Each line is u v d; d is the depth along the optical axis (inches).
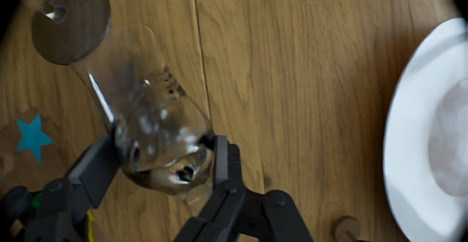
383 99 6.04
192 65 5.74
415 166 5.74
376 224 6.43
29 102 5.64
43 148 5.73
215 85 5.82
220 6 5.62
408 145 5.57
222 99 5.86
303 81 5.90
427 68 5.35
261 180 6.13
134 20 5.56
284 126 6.00
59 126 5.75
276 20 5.71
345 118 6.05
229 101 5.88
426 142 5.85
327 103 5.98
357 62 5.90
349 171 6.21
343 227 6.08
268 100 5.91
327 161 6.15
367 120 6.08
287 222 2.95
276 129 6.00
